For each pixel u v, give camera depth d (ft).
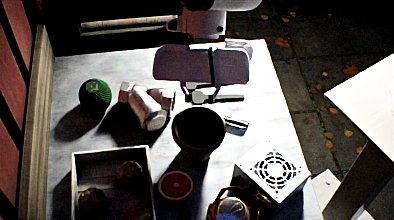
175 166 3.161
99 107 3.286
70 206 2.931
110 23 4.840
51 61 3.579
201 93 3.544
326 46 7.930
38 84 3.062
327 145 6.619
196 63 2.912
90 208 2.767
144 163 3.152
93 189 2.825
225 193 3.049
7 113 2.628
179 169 3.147
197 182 3.091
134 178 2.921
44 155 3.030
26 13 3.361
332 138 6.707
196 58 2.903
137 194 3.003
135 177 2.923
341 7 8.646
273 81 3.691
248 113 3.477
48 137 3.215
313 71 7.536
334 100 3.483
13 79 2.734
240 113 3.473
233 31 8.042
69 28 4.454
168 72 2.923
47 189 2.998
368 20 8.451
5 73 2.574
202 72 2.917
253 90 3.621
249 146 3.291
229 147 3.278
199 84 3.600
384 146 3.235
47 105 3.287
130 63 3.742
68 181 3.045
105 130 3.319
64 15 4.305
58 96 3.495
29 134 2.801
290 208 2.999
